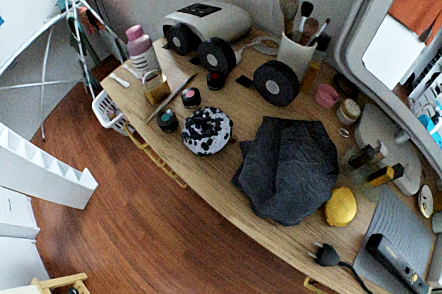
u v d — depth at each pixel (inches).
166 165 41.51
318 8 11.68
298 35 11.52
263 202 7.57
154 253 32.24
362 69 9.19
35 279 10.73
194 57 14.95
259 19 17.32
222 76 12.57
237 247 34.10
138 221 35.18
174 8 23.75
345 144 11.60
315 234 8.95
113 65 59.21
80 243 29.97
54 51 36.36
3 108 23.98
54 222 30.72
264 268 31.94
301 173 8.34
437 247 6.59
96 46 54.16
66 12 25.15
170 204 37.57
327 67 15.44
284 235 8.99
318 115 12.59
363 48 8.06
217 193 9.99
